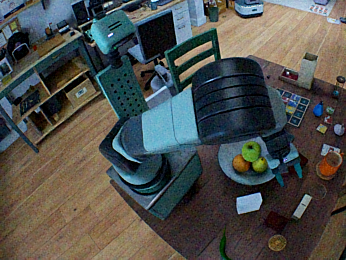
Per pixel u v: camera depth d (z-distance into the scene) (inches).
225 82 9.07
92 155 64.96
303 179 28.50
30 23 64.22
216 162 32.78
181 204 26.03
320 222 22.24
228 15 156.61
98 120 79.23
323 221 22.25
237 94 8.81
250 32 131.19
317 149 32.49
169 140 11.25
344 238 18.77
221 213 25.65
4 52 52.69
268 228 23.05
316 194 26.02
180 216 25.42
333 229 39.87
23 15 59.74
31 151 63.18
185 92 11.05
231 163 31.34
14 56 56.94
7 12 50.91
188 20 116.04
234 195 27.86
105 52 15.50
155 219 24.88
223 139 8.97
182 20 112.19
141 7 103.01
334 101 40.97
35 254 27.81
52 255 30.51
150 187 20.16
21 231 32.55
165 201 21.22
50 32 70.59
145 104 25.30
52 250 32.04
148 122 13.01
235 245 21.51
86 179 56.63
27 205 42.42
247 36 127.06
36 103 61.69
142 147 13.07
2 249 20.89
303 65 42.41
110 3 86.76
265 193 27.59
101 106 86.13
